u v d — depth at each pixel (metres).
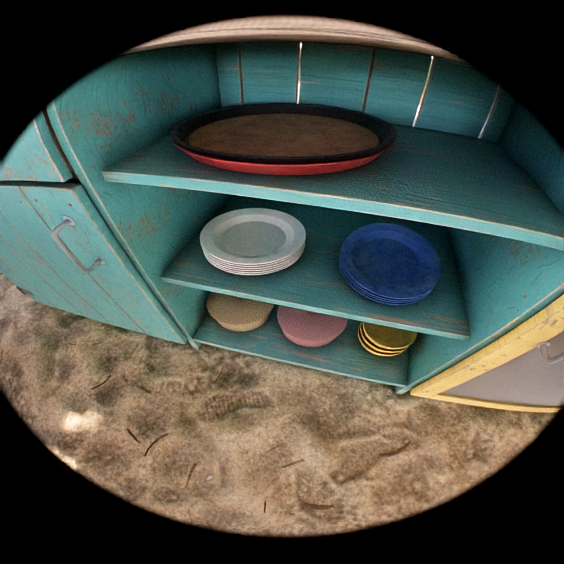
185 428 0.697
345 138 0.409
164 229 0.540
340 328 0.743
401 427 0.709
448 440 0.677
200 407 0.742
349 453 0.664
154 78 0.377
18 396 0.707
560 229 0.275
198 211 0.649
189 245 0.642
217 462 0.638
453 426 0.705
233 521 0.529
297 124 0.463
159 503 0.547
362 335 0.728
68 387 0.755
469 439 0.676
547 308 0.319
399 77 0.468
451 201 0.304
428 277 0.532
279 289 0.548
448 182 0.342
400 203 0.295
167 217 0.538
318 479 0.613
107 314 0.749
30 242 0.497
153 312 0.631
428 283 0.518
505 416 0.716
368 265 0.569
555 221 0.288
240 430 0.701
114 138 0.355
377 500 0.573
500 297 0.415
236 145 0.378
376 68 0.464
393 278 0.543
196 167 0.353
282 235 0.614
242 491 0.589
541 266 0.334
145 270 0.515
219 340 0.796
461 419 0.719
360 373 0.730
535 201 0.321
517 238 0.283
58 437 0.638
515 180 0.366
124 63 0.307
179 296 0.668
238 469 0.627
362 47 0.435
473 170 0.380
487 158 0.426
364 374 0.728
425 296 0.520
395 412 0.740
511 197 0.323
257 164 0.309
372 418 0.729
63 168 0.315
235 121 0.478
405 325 0.492
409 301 0.500
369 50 0.437
